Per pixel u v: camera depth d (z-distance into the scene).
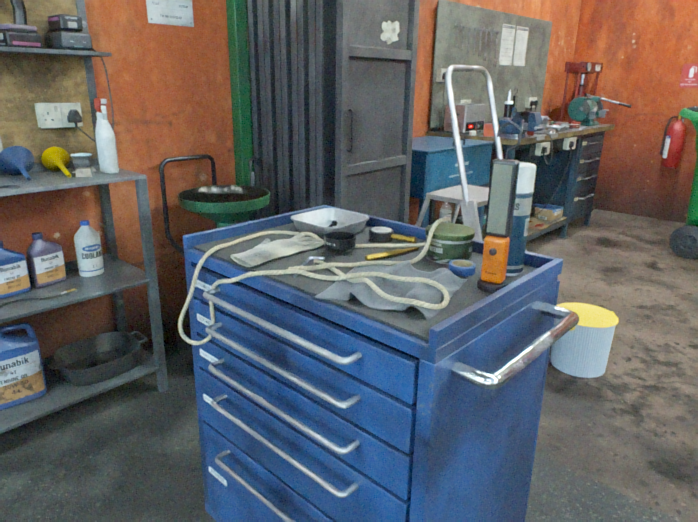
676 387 2.278
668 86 4.827
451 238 1.074
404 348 0.798
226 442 1.246
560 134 3.762
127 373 2.102
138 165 2.280
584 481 1.733
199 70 2.389
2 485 1.690
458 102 3.876
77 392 1.973
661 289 3.360
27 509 1.598
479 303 0.843
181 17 2.272
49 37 1.855
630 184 5.213
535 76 4.717
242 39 2.437
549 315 1.021
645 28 4.853
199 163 2.493
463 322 0.800
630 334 2.751
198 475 1.735
